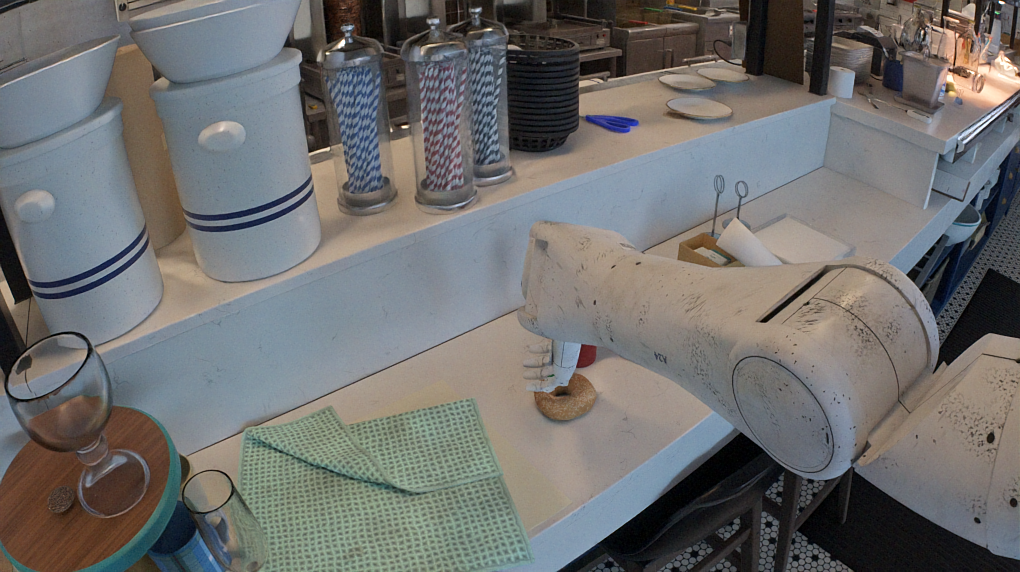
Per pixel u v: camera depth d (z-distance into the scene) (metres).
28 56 2.377
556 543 0.735
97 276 0.609
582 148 1.123
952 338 2.347
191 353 0.731
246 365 0.793
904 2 6.669
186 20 0.558
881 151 1.466
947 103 1.633
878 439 0.248
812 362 0.248
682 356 0.355
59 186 0.539
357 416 0.862
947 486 0.190
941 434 0.196
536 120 1.043
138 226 0.667
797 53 1.594
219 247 0.727
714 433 0.899
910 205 1.431
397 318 0.927
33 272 0.573
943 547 1.466
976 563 1.379
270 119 0.682
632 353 0.419
